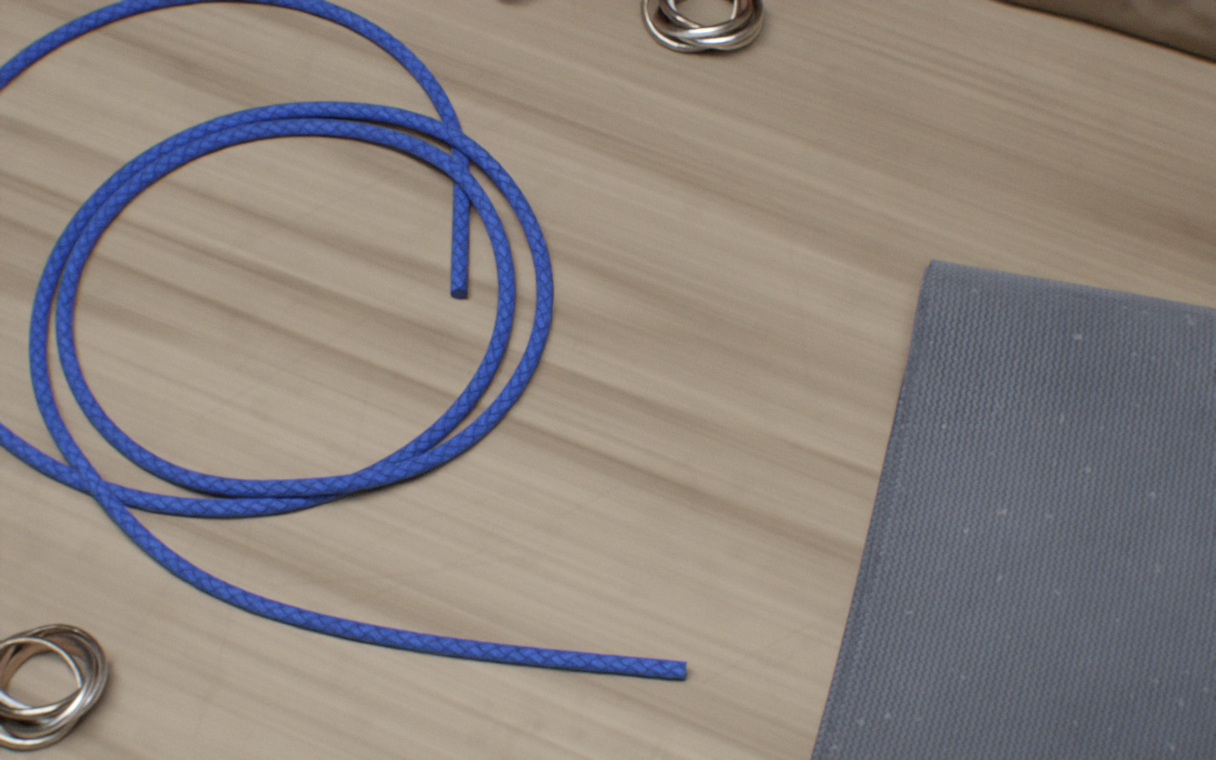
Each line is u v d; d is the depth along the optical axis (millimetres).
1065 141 622
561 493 571
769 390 585
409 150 616
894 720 537
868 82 632
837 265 603
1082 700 539
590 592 559
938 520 562
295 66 634
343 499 571
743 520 568
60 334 589
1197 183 616
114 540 565
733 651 551
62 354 587
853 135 623
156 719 543
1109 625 548
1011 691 540
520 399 584
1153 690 540
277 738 541
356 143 622
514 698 545
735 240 607
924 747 534
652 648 552
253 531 566
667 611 556
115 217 611
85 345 592
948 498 565
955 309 575
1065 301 578
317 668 549
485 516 568
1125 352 571
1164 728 536
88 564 562
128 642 552
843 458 576
